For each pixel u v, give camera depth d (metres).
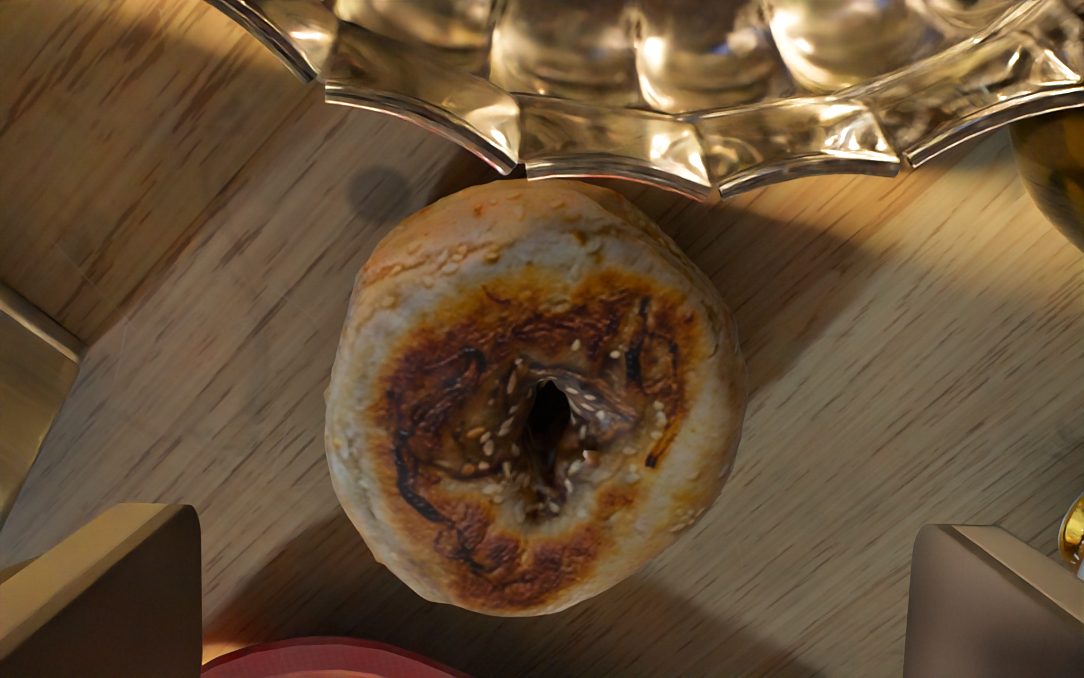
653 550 0.201
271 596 0.238
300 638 0.221
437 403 0.176
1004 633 0.079
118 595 0.077
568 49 0.162
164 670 0.088
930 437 0.243
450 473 0.184
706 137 0.130
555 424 0.198
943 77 0.131
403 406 0.176
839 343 0.223
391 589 0.243
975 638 0.084
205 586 0.233
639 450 0.187
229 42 0.169
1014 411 0.242
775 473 0.241
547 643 0.261
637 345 0.175
